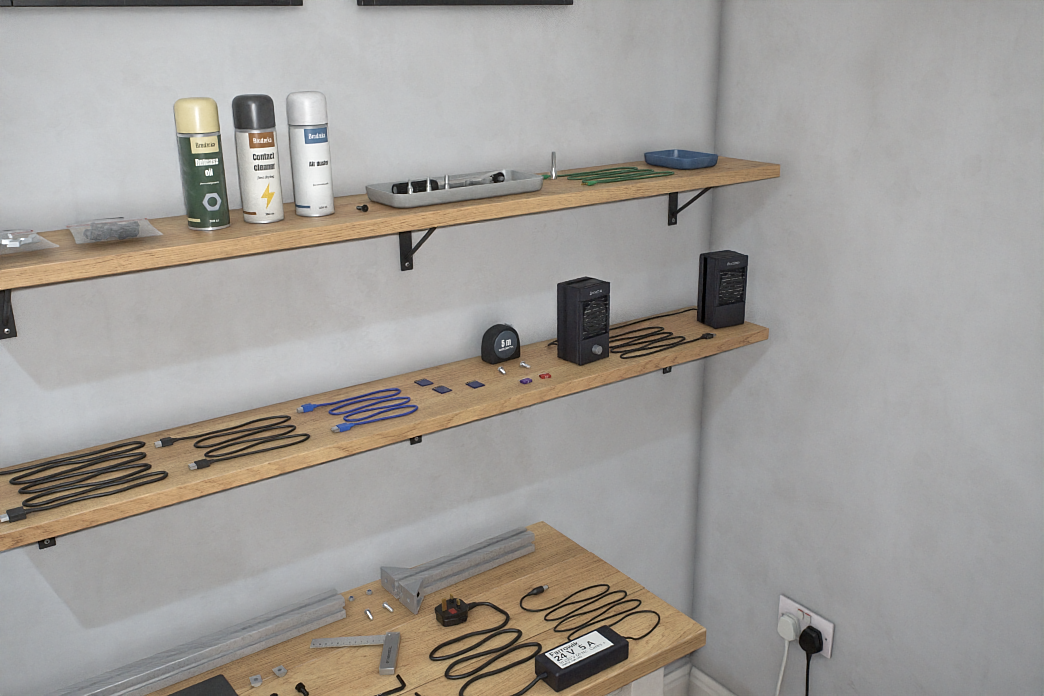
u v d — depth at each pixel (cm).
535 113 183.2
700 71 204.6
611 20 188.0
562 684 152.3
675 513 236.2
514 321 192.8
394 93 165.6
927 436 182.8
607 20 187.4
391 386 174.4
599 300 183.5
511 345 185.8
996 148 161.4
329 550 181.3
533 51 179.5
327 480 177.3
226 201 139.7
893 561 194.8
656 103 199.8
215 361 159.3
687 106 205.0
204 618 169.9
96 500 134.0
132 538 158.7
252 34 149.5
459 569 182.3
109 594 158.9
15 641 152.0
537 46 179.7
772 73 196.0
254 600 174.8
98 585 157.4
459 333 185.9
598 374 179.4
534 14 177.6
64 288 143.1
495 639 165.9
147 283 149.8
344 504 180.7
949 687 189.7
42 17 132.7
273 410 164.3
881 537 196.1
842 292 192.4
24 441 145.3
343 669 158.8
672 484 232.8
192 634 169.4
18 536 126.8
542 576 184.5
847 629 208.2
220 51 147.4
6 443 143.9
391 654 160.3
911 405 184.4
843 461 200.3
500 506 203.0
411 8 163.5
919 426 183.9
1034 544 169.5
